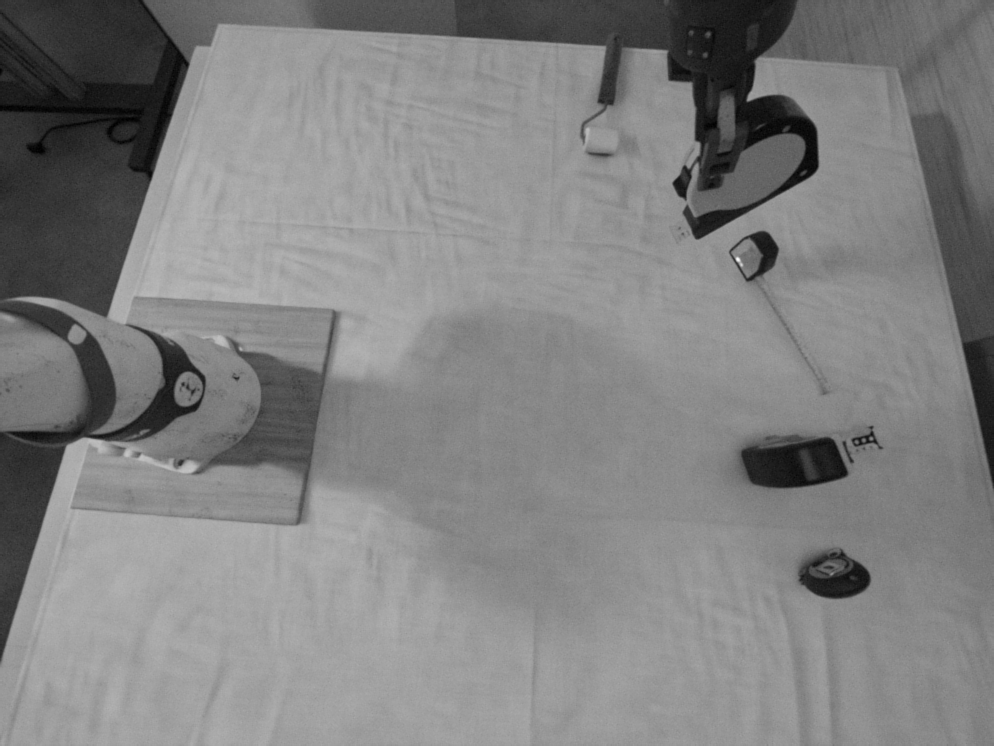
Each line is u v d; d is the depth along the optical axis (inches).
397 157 24.21
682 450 20.18
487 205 23.47
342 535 19.06
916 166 24.49
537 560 18.88
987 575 18.90
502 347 21.38
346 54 26.11
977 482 19.94
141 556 18.73
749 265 21.81
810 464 16.71
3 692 17.43
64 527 18.99
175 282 22.10
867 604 18.55
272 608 18.27
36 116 63.06
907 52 36.43
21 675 17.49
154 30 67.55
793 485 17.04
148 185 60.15
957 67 32.25
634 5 69.95
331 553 18.86
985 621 18.41
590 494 19.62
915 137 35.50
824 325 21.88
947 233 32.66
